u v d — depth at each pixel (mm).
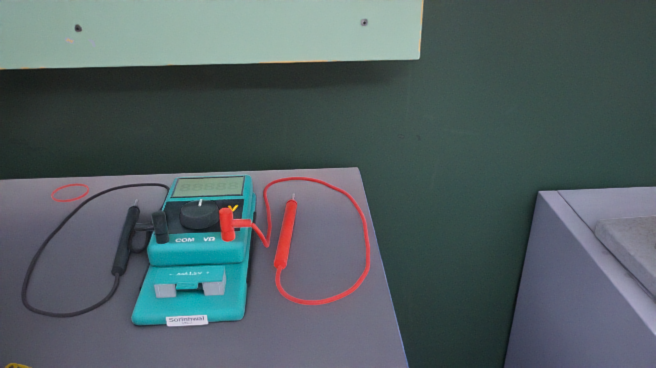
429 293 789
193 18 553
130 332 415
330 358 391
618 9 616
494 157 693
